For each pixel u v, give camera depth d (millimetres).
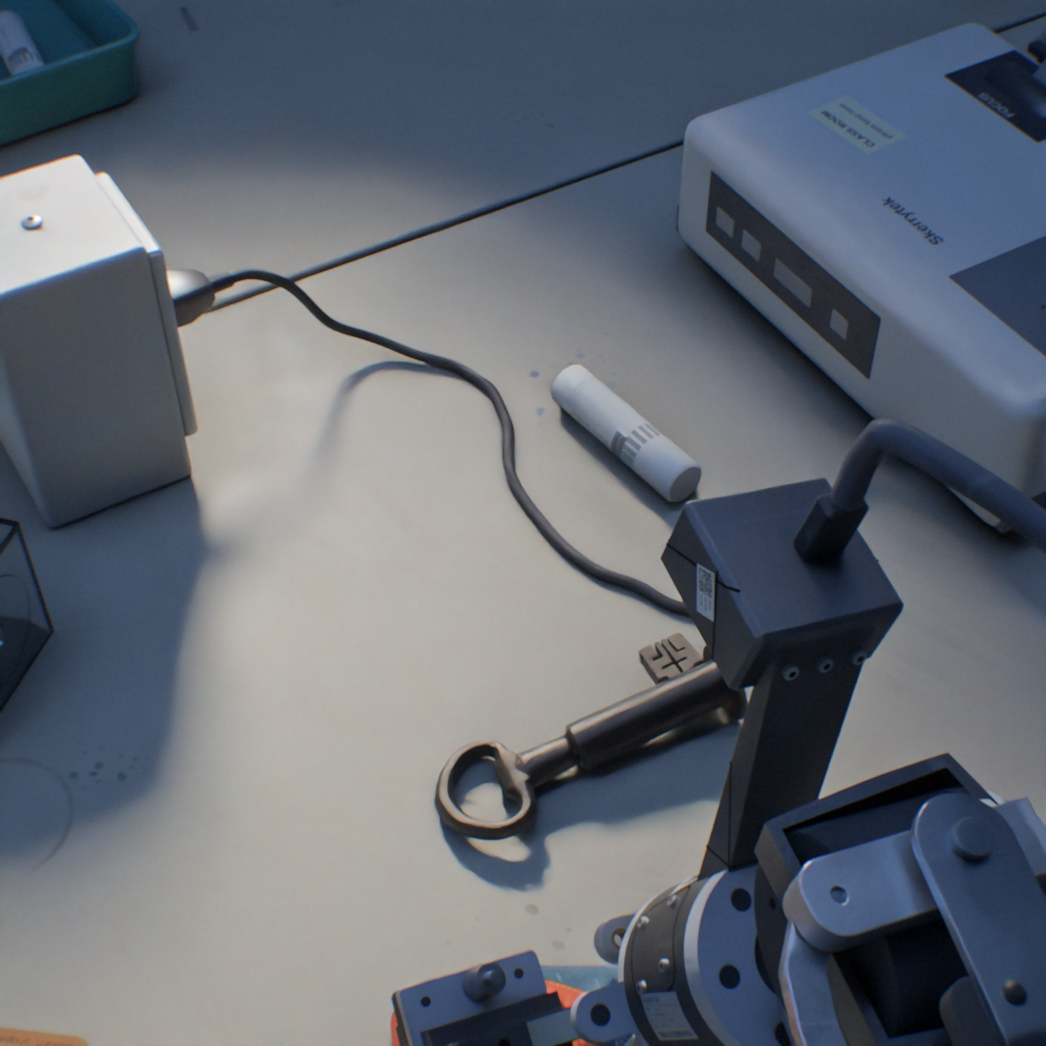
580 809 748
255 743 772
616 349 960
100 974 692
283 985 689
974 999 340
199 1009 682
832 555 404
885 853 363
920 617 824
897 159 919
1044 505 843
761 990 427
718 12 1214
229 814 745
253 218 1045
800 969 351
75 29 1187
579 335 969
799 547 401
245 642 813
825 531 392
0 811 746
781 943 402
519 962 487
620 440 881
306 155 1091
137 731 776
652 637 815
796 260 899
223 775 760
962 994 340
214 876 724
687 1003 433
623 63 1167
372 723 780
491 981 465
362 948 700
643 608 828
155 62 1167
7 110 1077
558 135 1107
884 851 363
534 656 807
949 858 357
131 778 758
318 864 728
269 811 747
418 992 475
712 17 1209
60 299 774
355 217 1045
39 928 707
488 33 1194
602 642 813
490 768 763
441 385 939
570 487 885
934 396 838
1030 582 840
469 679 797
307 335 968
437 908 713
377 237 1032
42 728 777
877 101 958
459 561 849
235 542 858
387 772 761
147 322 808
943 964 366
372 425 917
